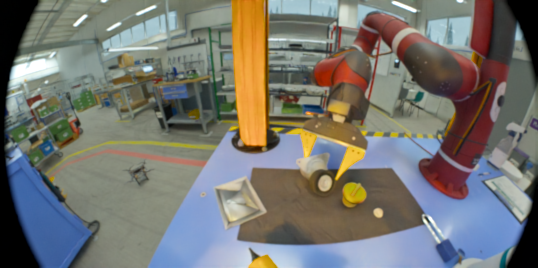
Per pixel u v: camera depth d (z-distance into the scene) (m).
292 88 2.552
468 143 0.200
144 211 0.932
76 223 0.435
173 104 2.620
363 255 0.179
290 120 2.724
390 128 2.484
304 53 5.090
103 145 1.774
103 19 3.973
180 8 4.330
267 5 0.355
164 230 0.831
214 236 0.219
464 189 0.217
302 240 0.217
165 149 1.800
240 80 0.369
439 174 0.279
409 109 3.909
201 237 0.213
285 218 0.258
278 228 0.239
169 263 0.159
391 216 0.234
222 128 2.407
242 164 0.406
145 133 2.221
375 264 0.160
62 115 2.431
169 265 0.156
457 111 0.244
